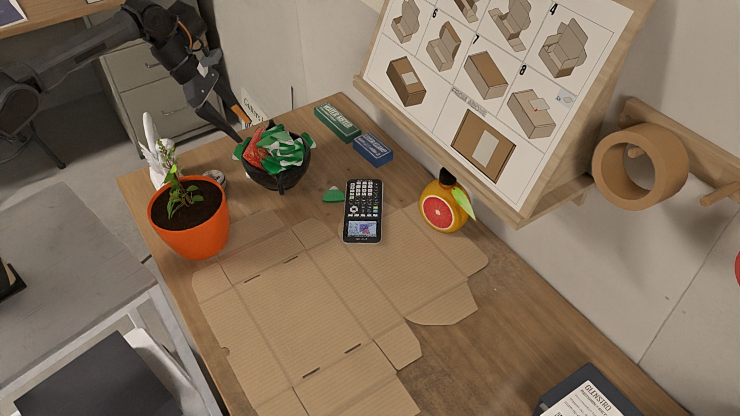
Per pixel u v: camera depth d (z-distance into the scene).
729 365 0.809
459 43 0.882
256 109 2.328
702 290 0.796
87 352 1.528
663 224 0.807
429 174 1.308
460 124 0.895
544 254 1.077
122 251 1.142
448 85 0.907
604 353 0.984
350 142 1.390
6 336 1.012
